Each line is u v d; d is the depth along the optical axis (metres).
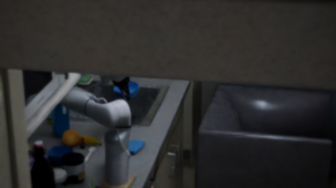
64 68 0.522
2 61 0.530
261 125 4.046
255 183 3.609
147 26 0.497
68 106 2.687
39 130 3.139
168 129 3.157
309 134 4.082
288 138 3.491
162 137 3.067
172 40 0.497
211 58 0.497
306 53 0.482
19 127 1.764
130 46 0.505
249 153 3.553
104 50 0.510
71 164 2.625
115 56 0.510
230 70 0.498
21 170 1.794
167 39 0.498
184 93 3.575
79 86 3.647
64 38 0.513
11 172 1.753
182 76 0.506
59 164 2.829
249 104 4.059
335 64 0.481
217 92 4.068
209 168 3.635
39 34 0.515
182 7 0.487
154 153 2.920
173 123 3.288
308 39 0.478
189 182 4.529
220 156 3.595
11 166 1.752
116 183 2.631
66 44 0.514
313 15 0.471
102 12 0.499
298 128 4.047
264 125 4.043
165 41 0.499
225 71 0.499
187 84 3.677
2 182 1.682
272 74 0.493
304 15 0.472
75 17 0.505
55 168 2.797
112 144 2.569
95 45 0.510
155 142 3.019
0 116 1.651
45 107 2.239
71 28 0.509
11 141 1.727
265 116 4.032
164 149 3.325
